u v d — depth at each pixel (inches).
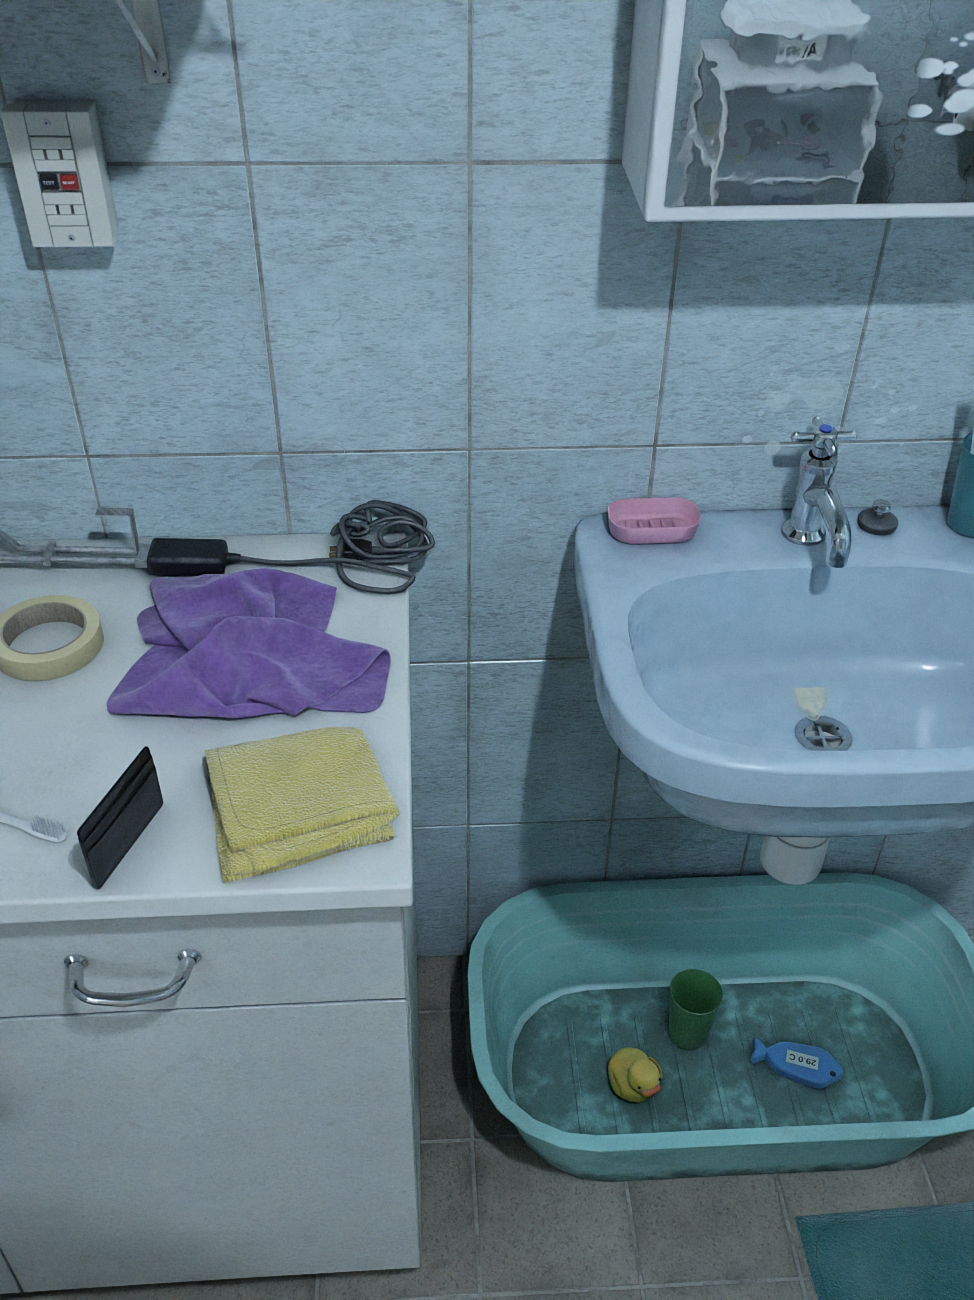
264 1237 55.78
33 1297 59.64
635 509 53.35
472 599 56.93
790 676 53.52
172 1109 48.38
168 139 43.00
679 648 52.65
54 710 45.11
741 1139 58.43
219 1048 45.86
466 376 49.54
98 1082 46.82
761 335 49.17
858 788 42.75
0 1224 53.42
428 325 48.02
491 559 55.51
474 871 69.58
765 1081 68.44
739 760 42.54
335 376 49.19
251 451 51.18
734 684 53.13
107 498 52.24
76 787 42.22
